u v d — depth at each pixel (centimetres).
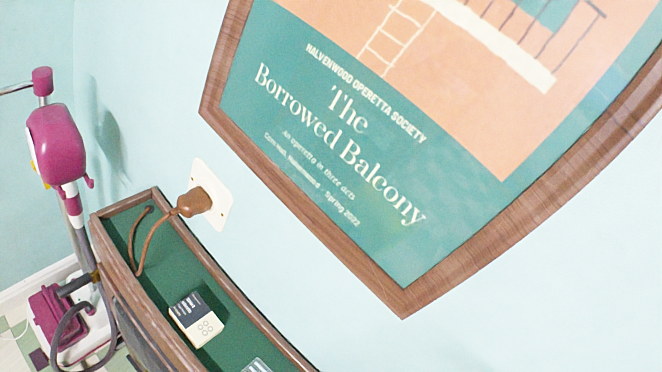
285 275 36.5
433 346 27.3
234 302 43.9
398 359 30.8
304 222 28.5
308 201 28.3
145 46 37.6
